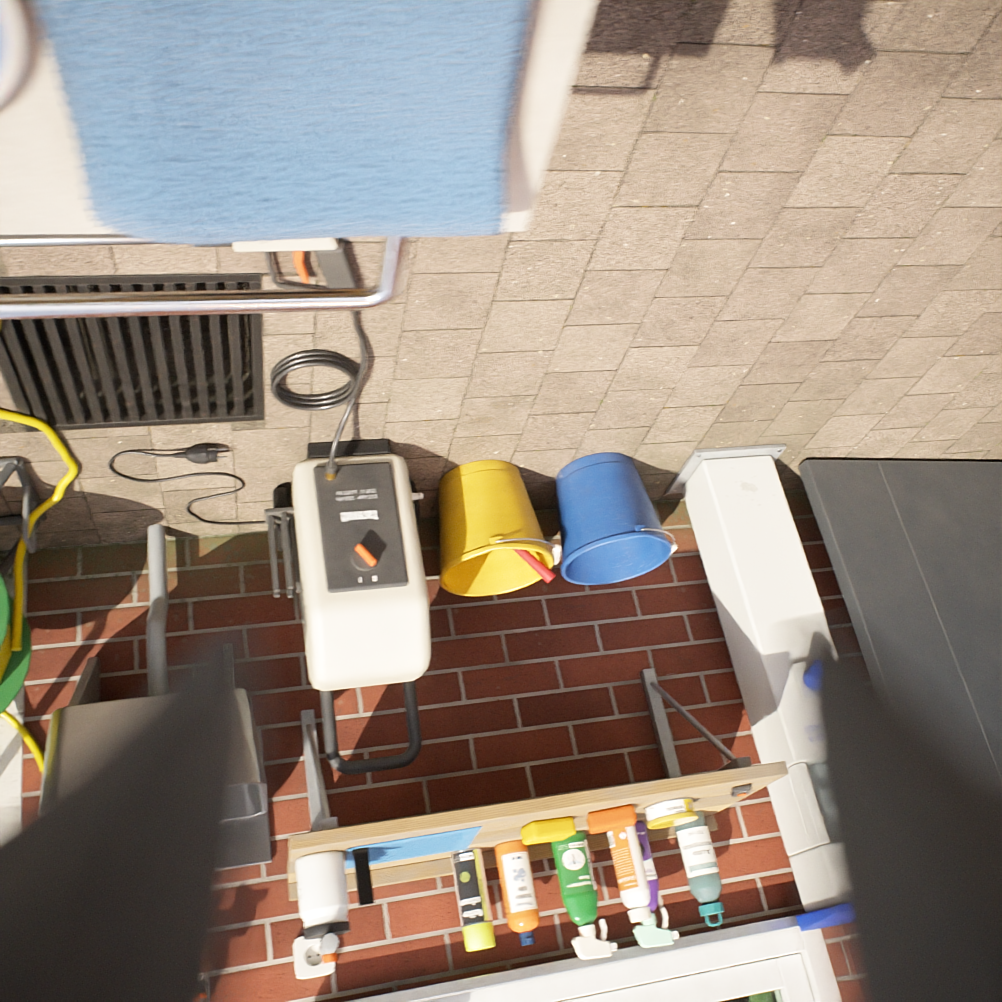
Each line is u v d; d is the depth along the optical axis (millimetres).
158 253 1628
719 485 2583
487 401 2204
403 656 2088
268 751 2314
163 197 445
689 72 1491
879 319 2191
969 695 2525
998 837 68
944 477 2871
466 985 2120
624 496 2439
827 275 2011
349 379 2008
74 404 1946
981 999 65
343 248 1655
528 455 2457
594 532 2399
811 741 99
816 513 2690
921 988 75
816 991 2397
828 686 93
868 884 85
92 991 71
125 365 1867
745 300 2038
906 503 2772
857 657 92
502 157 476
